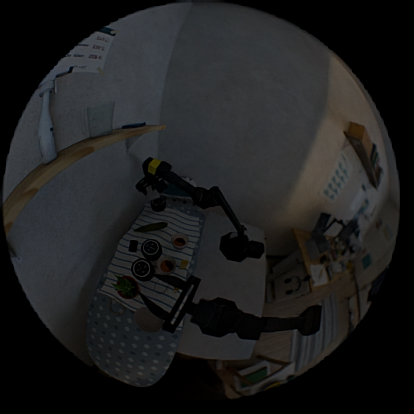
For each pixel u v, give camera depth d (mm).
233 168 751
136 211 672
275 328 114
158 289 326
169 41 174
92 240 311
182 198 762
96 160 279
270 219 974
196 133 644
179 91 476
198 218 643
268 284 1057
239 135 608
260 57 228
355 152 290
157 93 443
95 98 148
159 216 602
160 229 541
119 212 495
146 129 303
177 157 764
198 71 378
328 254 658
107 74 118
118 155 391
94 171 284
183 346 204
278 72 267
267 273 1183
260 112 487
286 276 909
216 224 789
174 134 663
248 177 770
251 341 218
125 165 462
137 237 474
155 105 490
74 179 202
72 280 160
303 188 711
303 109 370
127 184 520
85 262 256
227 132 611
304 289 572
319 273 505
